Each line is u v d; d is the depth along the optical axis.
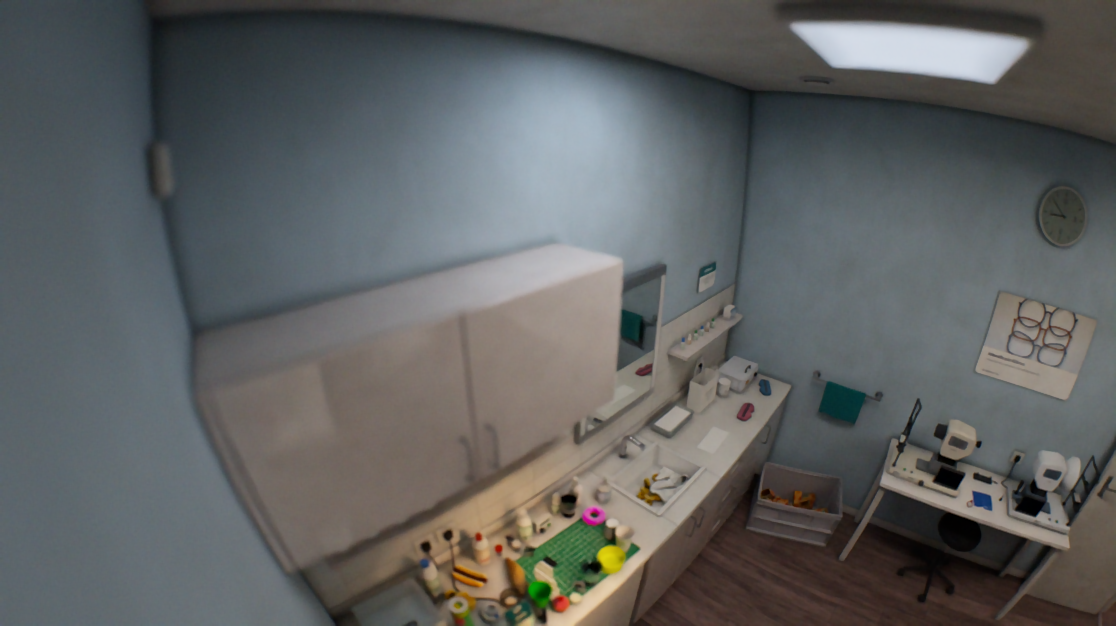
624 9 0.962
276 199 0.860
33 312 0.125
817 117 2.167
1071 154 1.070
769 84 2.058
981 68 0.693
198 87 0.671
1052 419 1.269
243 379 0.635
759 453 2.516
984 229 1.559
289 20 0.766
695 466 1.997
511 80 1.231
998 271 1.526
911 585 1.653
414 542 1.347
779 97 2.308
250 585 0.395
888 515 2.141
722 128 2.234
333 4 0.780
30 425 0.096
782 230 2.506
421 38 1.003
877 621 1.515
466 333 0.960
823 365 2.446
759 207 2.591
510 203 1.342
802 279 2.467
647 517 1.703
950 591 1.459
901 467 1.799
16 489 0.068
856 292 2.212
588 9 0.975
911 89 1.408
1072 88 0.571
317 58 0.840
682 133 1.949
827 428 2.471
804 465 2.633
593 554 1.522
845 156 2.100
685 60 1.627
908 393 2.020
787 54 1.271
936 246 1.794
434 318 0.909
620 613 1.609
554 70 1.335
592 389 1.361
